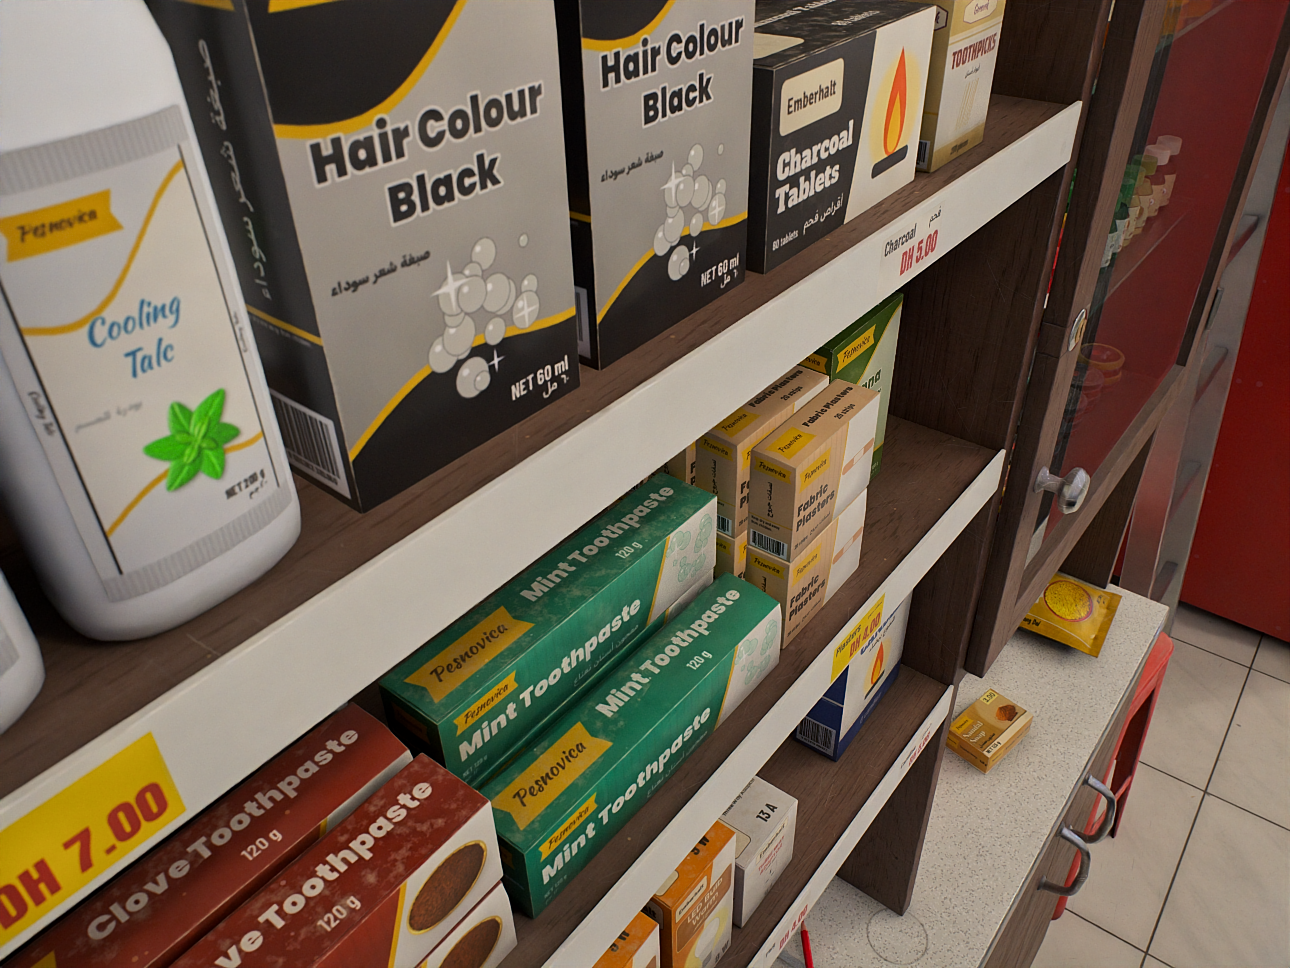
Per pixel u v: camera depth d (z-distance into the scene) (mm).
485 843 360
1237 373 2265
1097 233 613
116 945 312
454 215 248
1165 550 2377
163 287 194
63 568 208
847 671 700
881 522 623
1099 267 647
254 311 246
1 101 163
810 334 382
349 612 238
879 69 394
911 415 716
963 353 667
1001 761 1155
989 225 615
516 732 426
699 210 332
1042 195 586
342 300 232
